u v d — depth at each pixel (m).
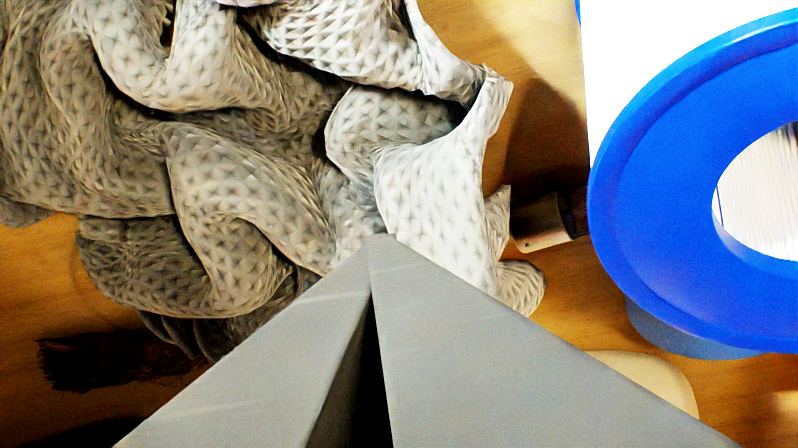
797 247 0.315
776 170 0.332
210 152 0.356
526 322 0.077
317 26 0.320
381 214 0.344
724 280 0.308
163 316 0.414
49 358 0.459
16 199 0.373
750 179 0.328
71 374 0.460
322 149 0.383
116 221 0.393
